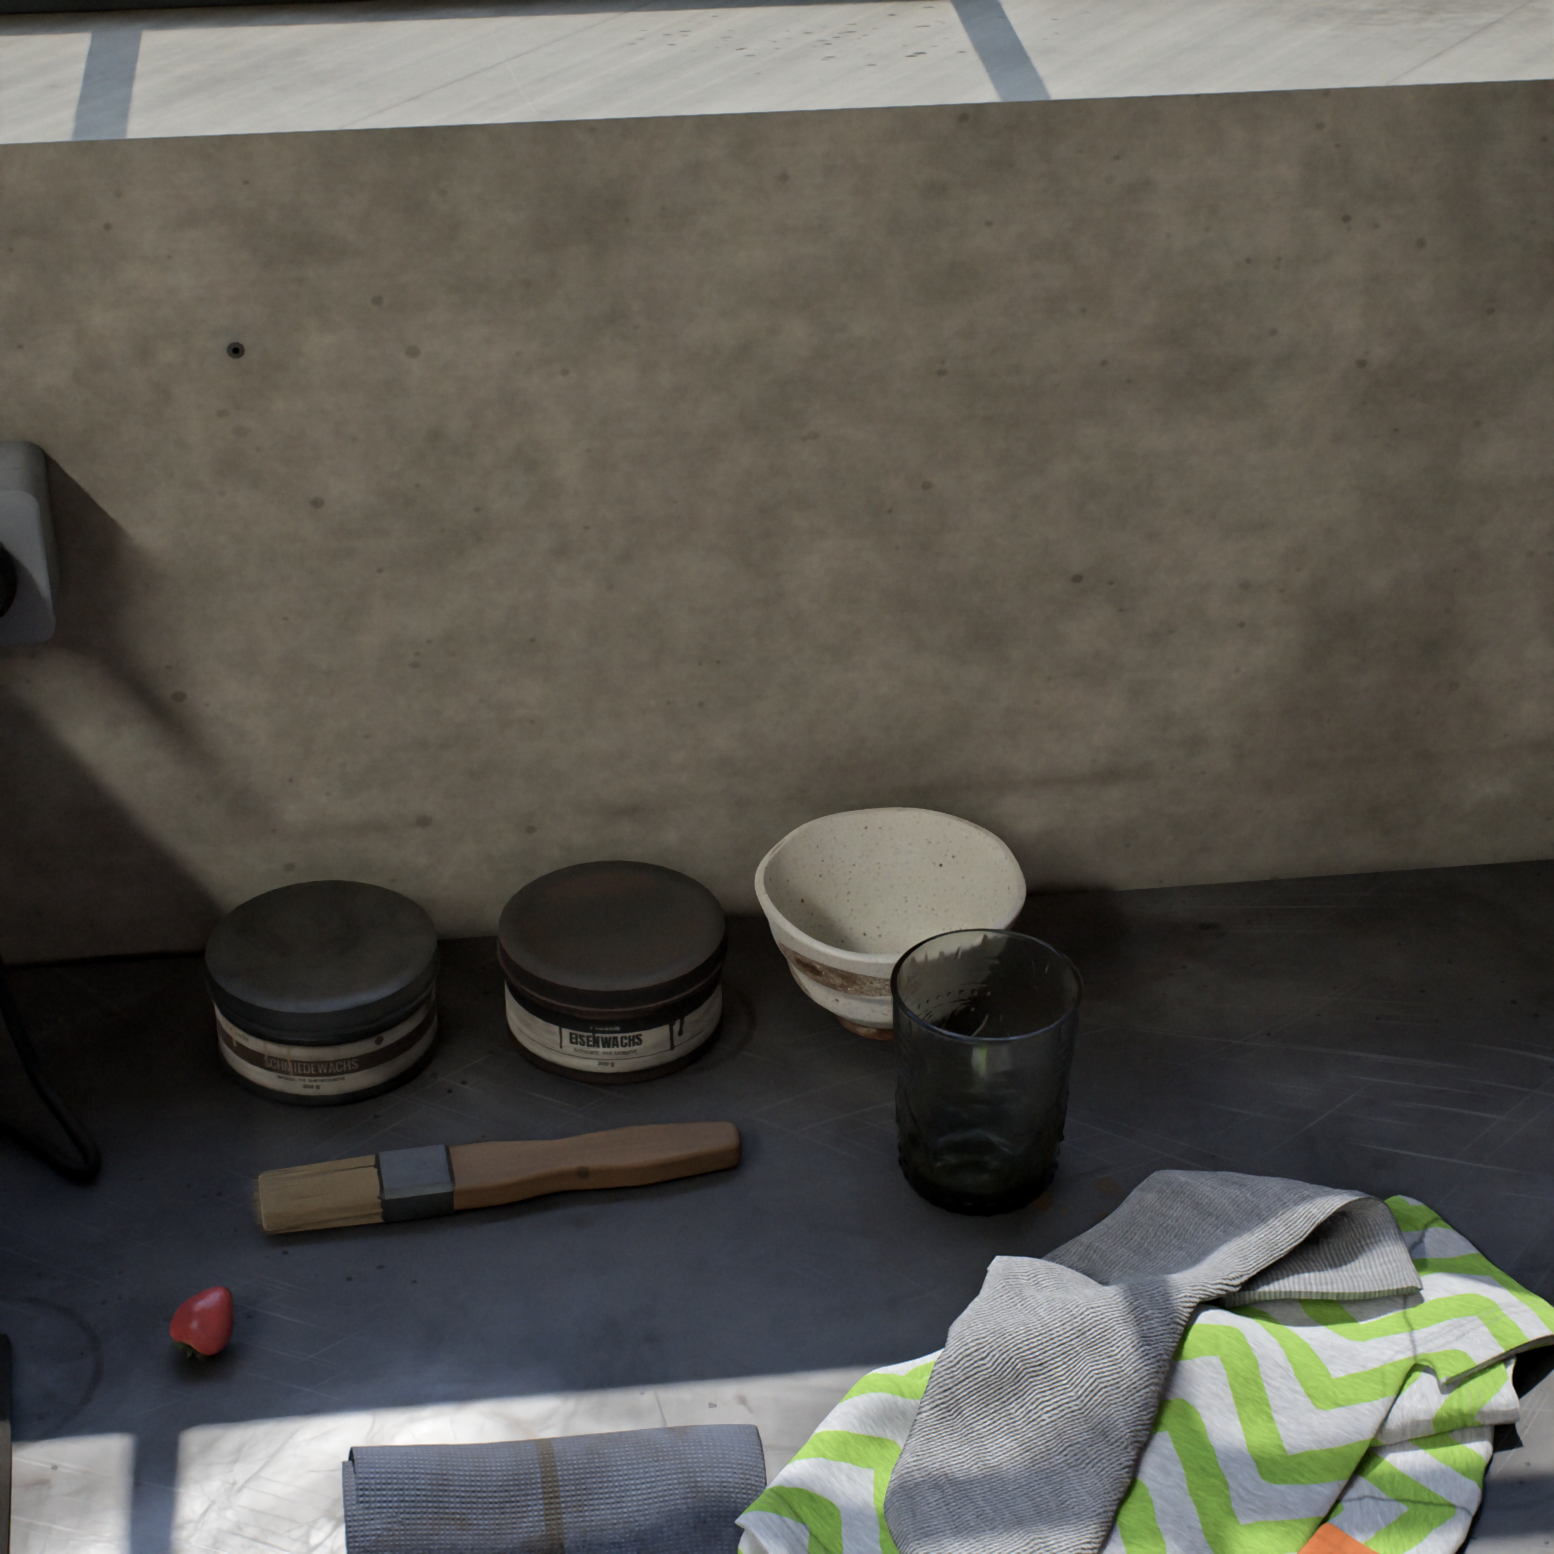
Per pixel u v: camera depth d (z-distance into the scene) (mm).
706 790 1499
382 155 1312
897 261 1369
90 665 1420
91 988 1472
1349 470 1454
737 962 1493
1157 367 1413
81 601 1402
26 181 1297
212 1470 1209
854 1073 1421
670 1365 1260
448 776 1476
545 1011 1403
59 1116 1357
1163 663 1496
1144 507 1450
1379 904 1538
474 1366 1259
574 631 1444
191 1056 1429
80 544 1387
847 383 1396
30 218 1306
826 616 1458
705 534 1427
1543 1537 1184
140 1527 1184
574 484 1404
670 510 1418
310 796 1471
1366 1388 1225
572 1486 1183
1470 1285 1285
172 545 1394
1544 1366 1263
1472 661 1519
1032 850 1543
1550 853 1587
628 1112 1397
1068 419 1421
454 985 1476
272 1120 1390
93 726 1436
